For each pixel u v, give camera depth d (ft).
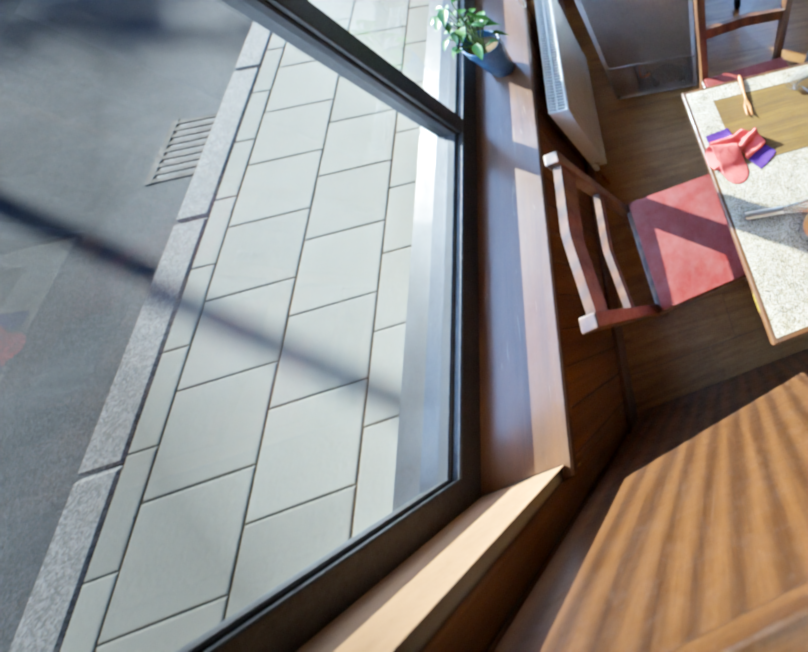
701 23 3.391
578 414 2.496
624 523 1.655
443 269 2.400
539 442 2.130
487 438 2.131
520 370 2.297
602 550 1.499
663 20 4.400
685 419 2.976
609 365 3.469
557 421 2.180
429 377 2.113
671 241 3.171
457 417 2.029
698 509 1.560
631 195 4.972
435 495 1.739
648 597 1.150
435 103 2.649
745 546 1.231
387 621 1.101
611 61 4.831
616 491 2.032
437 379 2.110
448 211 2.564
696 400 3.487
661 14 4.306
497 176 2.922
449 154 2.776
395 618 1.102
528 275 2.570
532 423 2.171
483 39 3.090
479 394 2.227
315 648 1.088
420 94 2.504
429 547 1.555
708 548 1.286
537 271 2.585
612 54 4.715
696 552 1.286
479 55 2.893
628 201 4.929
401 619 1.086
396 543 1.490
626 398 3.580
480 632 1.250
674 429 2.808
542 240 2.690
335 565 1.270
